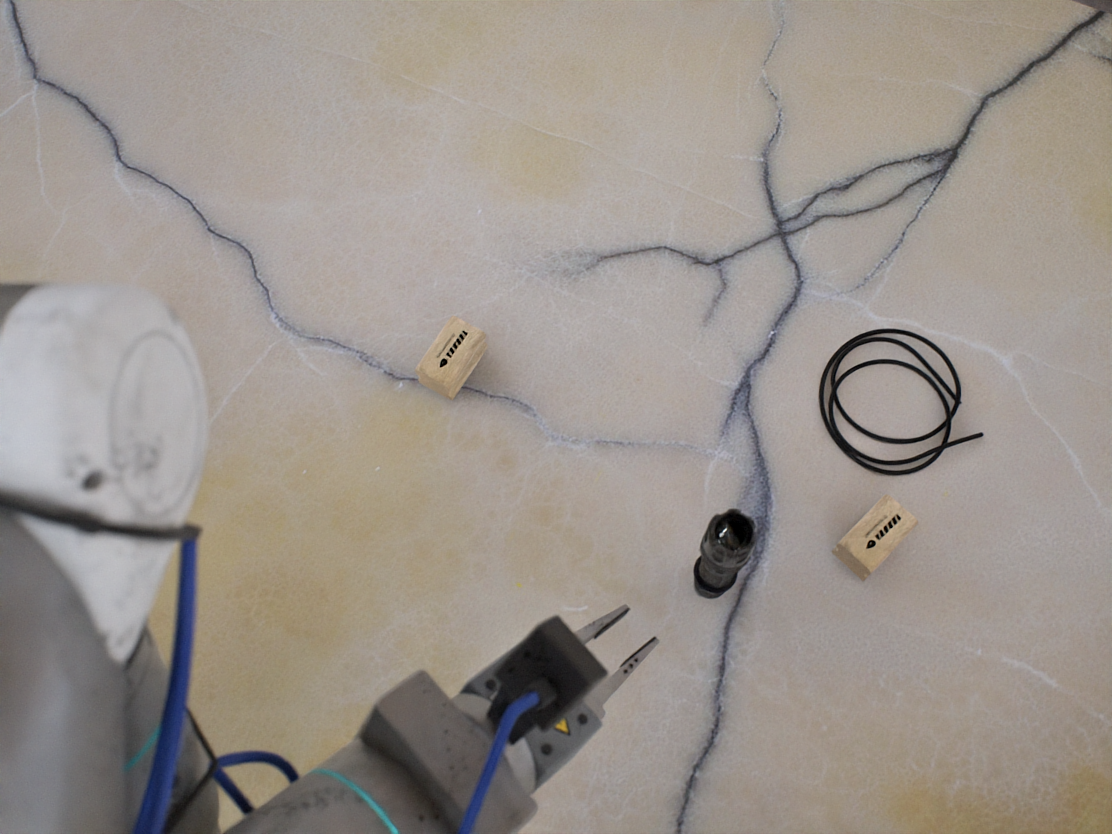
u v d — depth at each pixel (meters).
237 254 1.036
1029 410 0.975
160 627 0.921
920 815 0.865
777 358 0.994
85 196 1.059
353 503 0.955
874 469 0.955
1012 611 0.917
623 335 1.004
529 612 0.921
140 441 0.411
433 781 0.601
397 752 0.613
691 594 0.925
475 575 0.932
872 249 1.029
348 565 0.937
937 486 0.953
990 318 1.005
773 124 1.076
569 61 1.103
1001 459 0.960
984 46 1.103
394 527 0.947
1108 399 0.977
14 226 1.049
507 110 1.085
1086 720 0.887
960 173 1.055
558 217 1.045
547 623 0.627
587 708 0.705
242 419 0.981
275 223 1.047
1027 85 1.087
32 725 0.383
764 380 0.987
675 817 0.867
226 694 0.902
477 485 0.958
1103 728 0.885
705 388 0.986
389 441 0.973
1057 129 1.070
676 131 1.075
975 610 0.917
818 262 1.026
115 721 0.418
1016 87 1.086
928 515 0.944
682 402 0.981
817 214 1.042
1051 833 0.859
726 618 0.918
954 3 1.121
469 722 0.626
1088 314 1.005
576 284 1.021
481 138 1.075
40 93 1.099
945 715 0.890
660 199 1.050
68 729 0.393
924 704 0.893
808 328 1.004
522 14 1.123
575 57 1.105
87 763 0.400
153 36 1.120
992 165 1.058
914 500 0.949
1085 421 0.971
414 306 1.016
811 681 0.900
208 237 1.043
